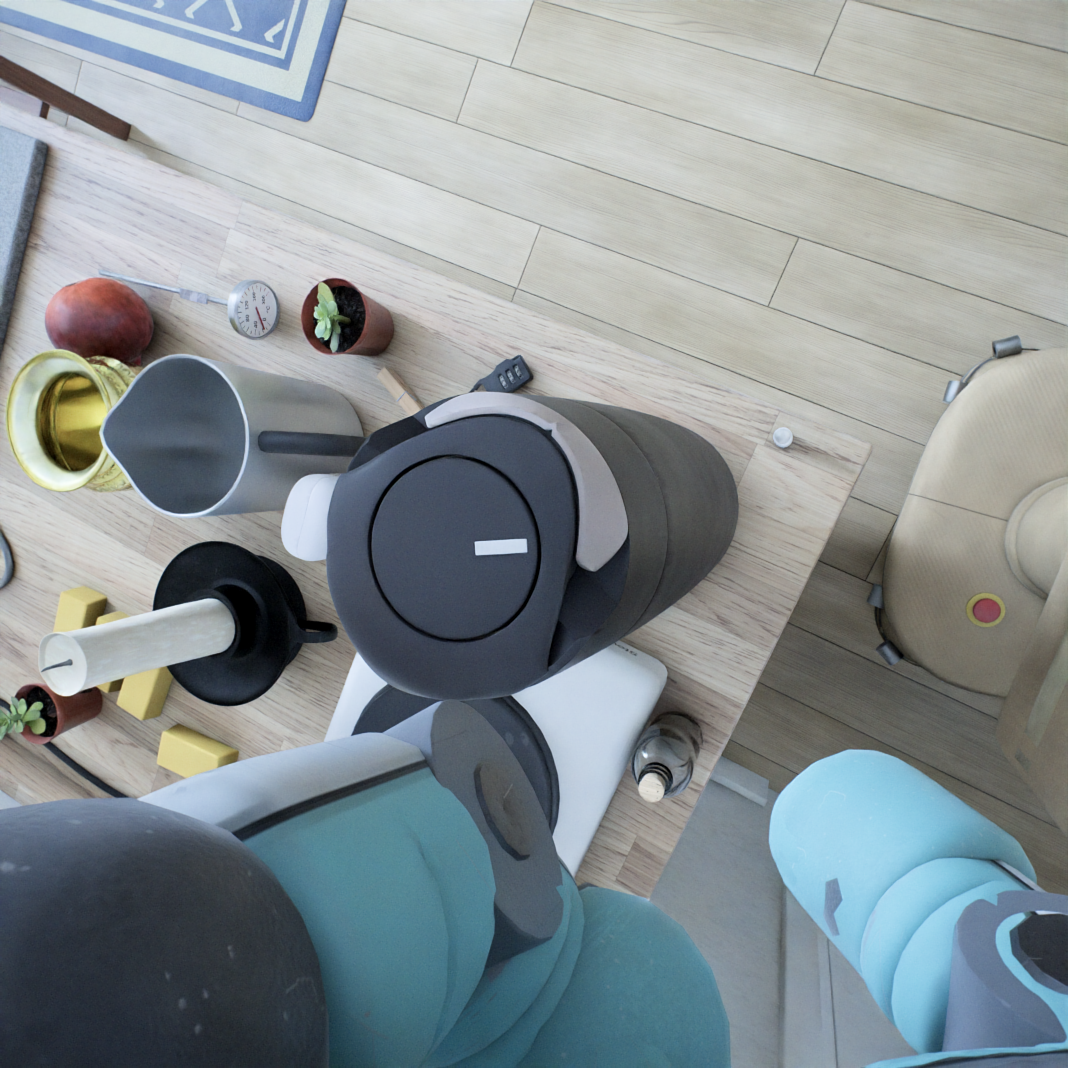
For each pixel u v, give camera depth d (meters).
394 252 1.563
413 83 1.521
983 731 1.300
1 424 0.721
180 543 0.668
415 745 0.064
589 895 0.077
